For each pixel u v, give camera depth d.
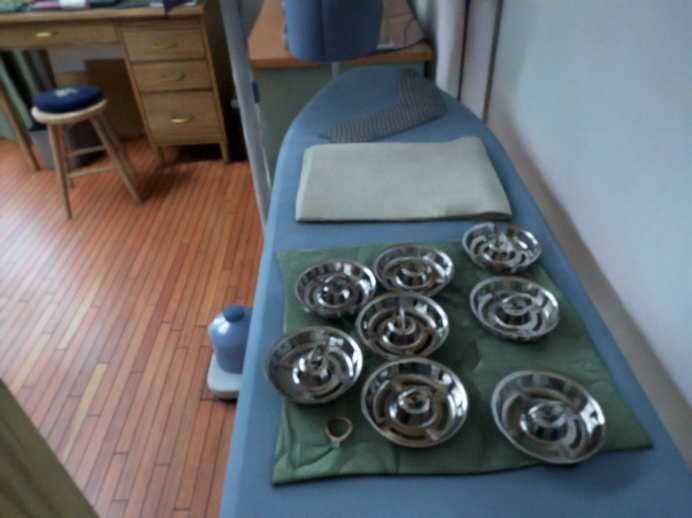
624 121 0.558
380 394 0.423
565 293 0.519
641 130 0.527
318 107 0.926
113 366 1.612
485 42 1.076
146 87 2.399
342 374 0.443
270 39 1.753
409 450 0.386
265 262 0.579
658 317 0.512
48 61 2.787
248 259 2.019
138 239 2.153
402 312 0.460
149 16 2.212
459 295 0.520
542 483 0.365
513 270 0.543
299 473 0.374
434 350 0.464
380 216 0.630
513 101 0.917
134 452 1.374
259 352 0.471
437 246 0.584
